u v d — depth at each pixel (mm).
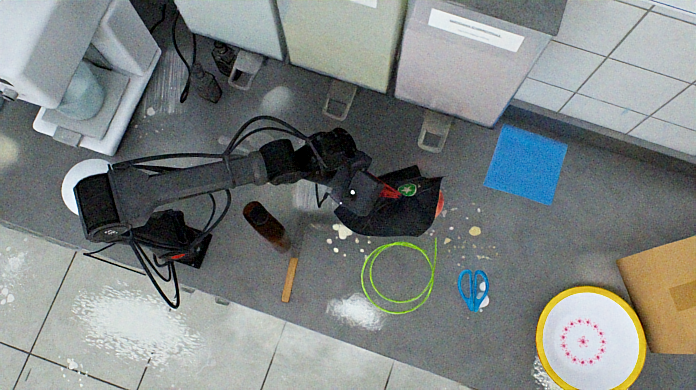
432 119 1041
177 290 1102
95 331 2079
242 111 1341
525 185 1299
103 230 841
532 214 1292
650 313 1184
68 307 2098
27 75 935
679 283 1100
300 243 1266
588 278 1260
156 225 1058
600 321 1232
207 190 900
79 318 2089
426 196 1215
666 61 987
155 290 2115
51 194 1291
